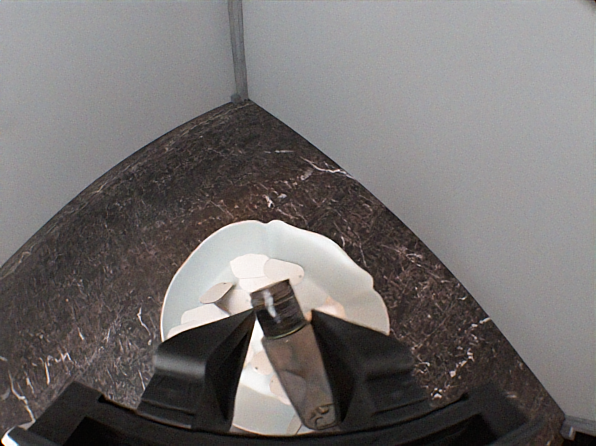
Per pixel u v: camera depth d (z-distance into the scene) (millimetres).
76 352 182
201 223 306
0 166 153
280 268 259
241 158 373
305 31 238
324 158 383
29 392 125
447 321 248
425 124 205
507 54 92
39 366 151
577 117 70
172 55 290
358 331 84
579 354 110
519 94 103
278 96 386
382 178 311
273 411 178
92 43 173
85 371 172
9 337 154
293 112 383
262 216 318
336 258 243
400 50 169
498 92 118
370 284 230
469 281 259
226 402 72
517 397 169
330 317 110
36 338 171
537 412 146
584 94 59
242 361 97
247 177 352
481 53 109
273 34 283
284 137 406
